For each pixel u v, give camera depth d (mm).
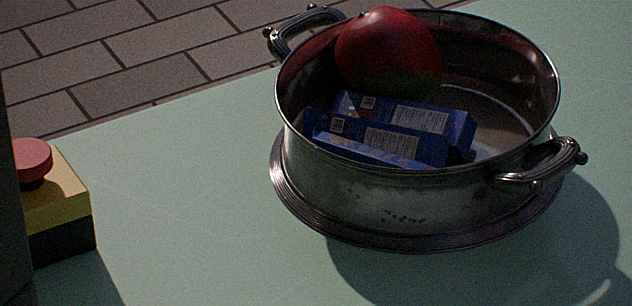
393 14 1425
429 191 1324
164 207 1395
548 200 1381
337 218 1360
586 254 1335
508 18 1589
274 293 1312
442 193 1326
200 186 1414
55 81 2881
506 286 1310
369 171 1316
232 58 2916
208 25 2996
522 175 1298
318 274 1327
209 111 1493
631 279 1311
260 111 1490
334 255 1343
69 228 1334
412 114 1418
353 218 1353
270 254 1346
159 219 1383
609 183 1400
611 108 1478
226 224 1376
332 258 1341
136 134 1471
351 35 1423
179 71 2892
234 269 1334
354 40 1420
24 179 1312
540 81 1418
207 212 1388
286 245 1354
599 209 1376
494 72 1475
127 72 2895
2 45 2968
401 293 1307
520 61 1442
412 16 1435
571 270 1321
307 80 1453
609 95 1492
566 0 1609
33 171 1310
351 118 1396
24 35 2990
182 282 1325
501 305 1294
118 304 1308
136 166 1437
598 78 1512
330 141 1370
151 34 2980
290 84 1419
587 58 1536
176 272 1334
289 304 1302
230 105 1499
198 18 3013
